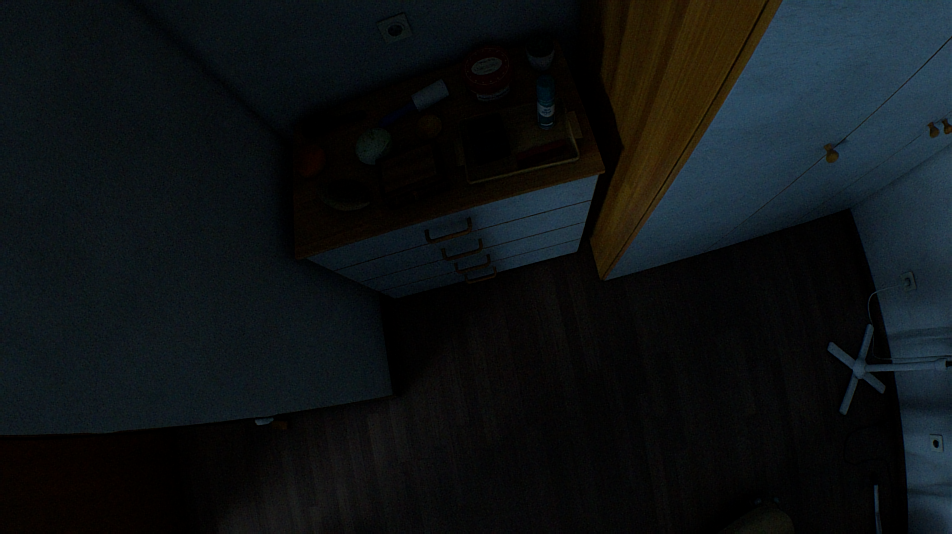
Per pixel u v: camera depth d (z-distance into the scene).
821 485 1.279
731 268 1.604
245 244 0.938
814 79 0.411
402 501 1.657
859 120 0.546
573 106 0.986
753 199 0.938
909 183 1.038
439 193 0.997
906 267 1.129
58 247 0.412
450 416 1.708
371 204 1.033
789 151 0.652
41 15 0.353
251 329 0.894
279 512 1.745
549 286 1.754
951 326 0.878
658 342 1.606
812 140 0.614
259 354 0.902
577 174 0.943
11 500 0.821
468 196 0.984
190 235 0.739
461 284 1.832
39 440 1.073
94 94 0.495
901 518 1.078
